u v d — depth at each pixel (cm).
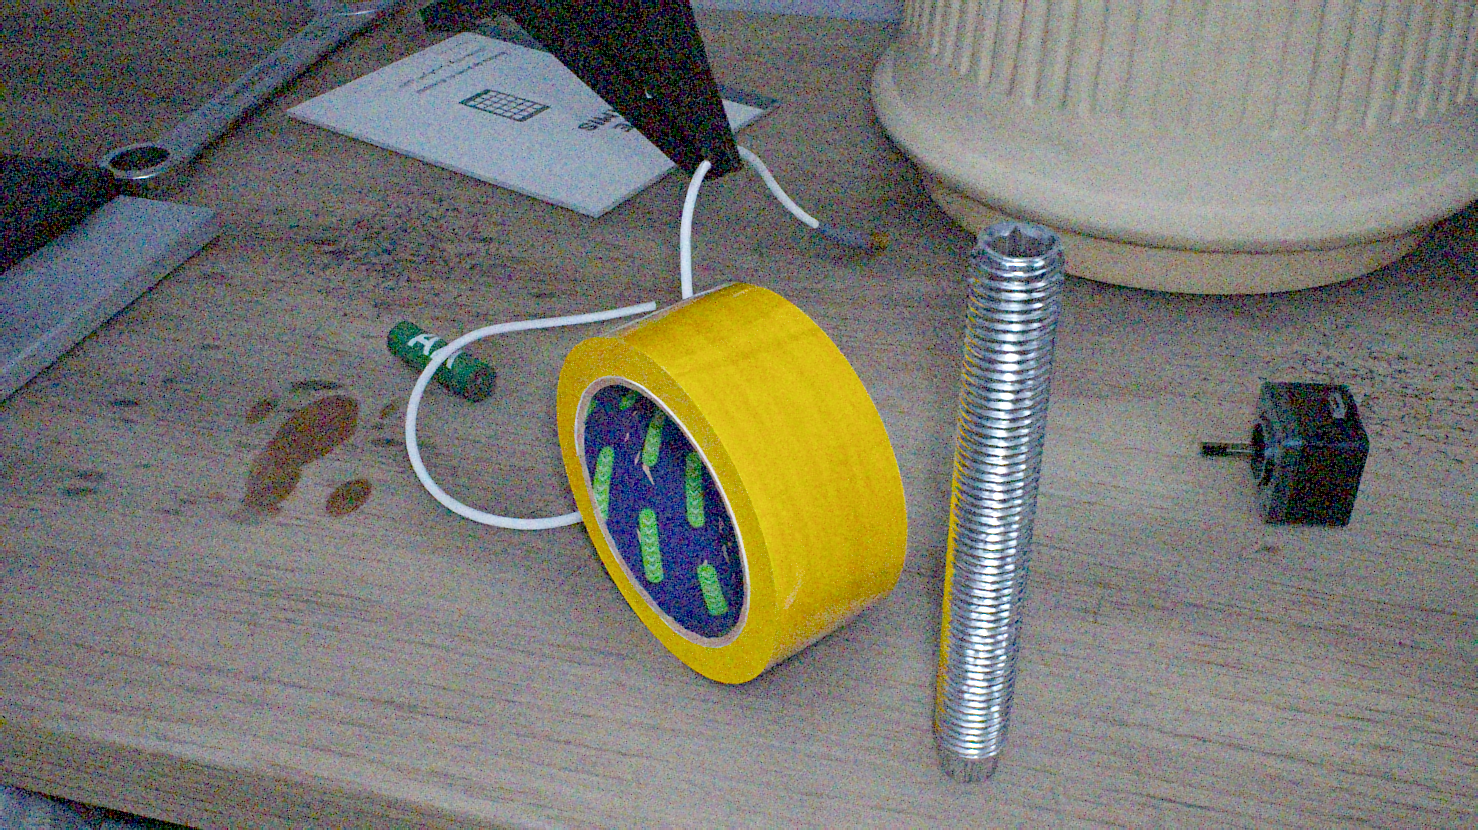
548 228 65.5
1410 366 54.9
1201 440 51.4
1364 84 53.2
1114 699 41.5
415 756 40.4
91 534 48.6
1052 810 38.3
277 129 75.0
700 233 64.8
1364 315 57.9
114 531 48.7
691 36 51.5
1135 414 52.8
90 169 66.2
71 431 53.5
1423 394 53.3
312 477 50.9
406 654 43.6
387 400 54.6
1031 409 32.0
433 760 40.2
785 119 74.6
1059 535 47.4
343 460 51.6
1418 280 60.0
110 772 42.3
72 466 51.7
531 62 80.6
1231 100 53.4
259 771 40.3
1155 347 56.4
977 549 34.2
